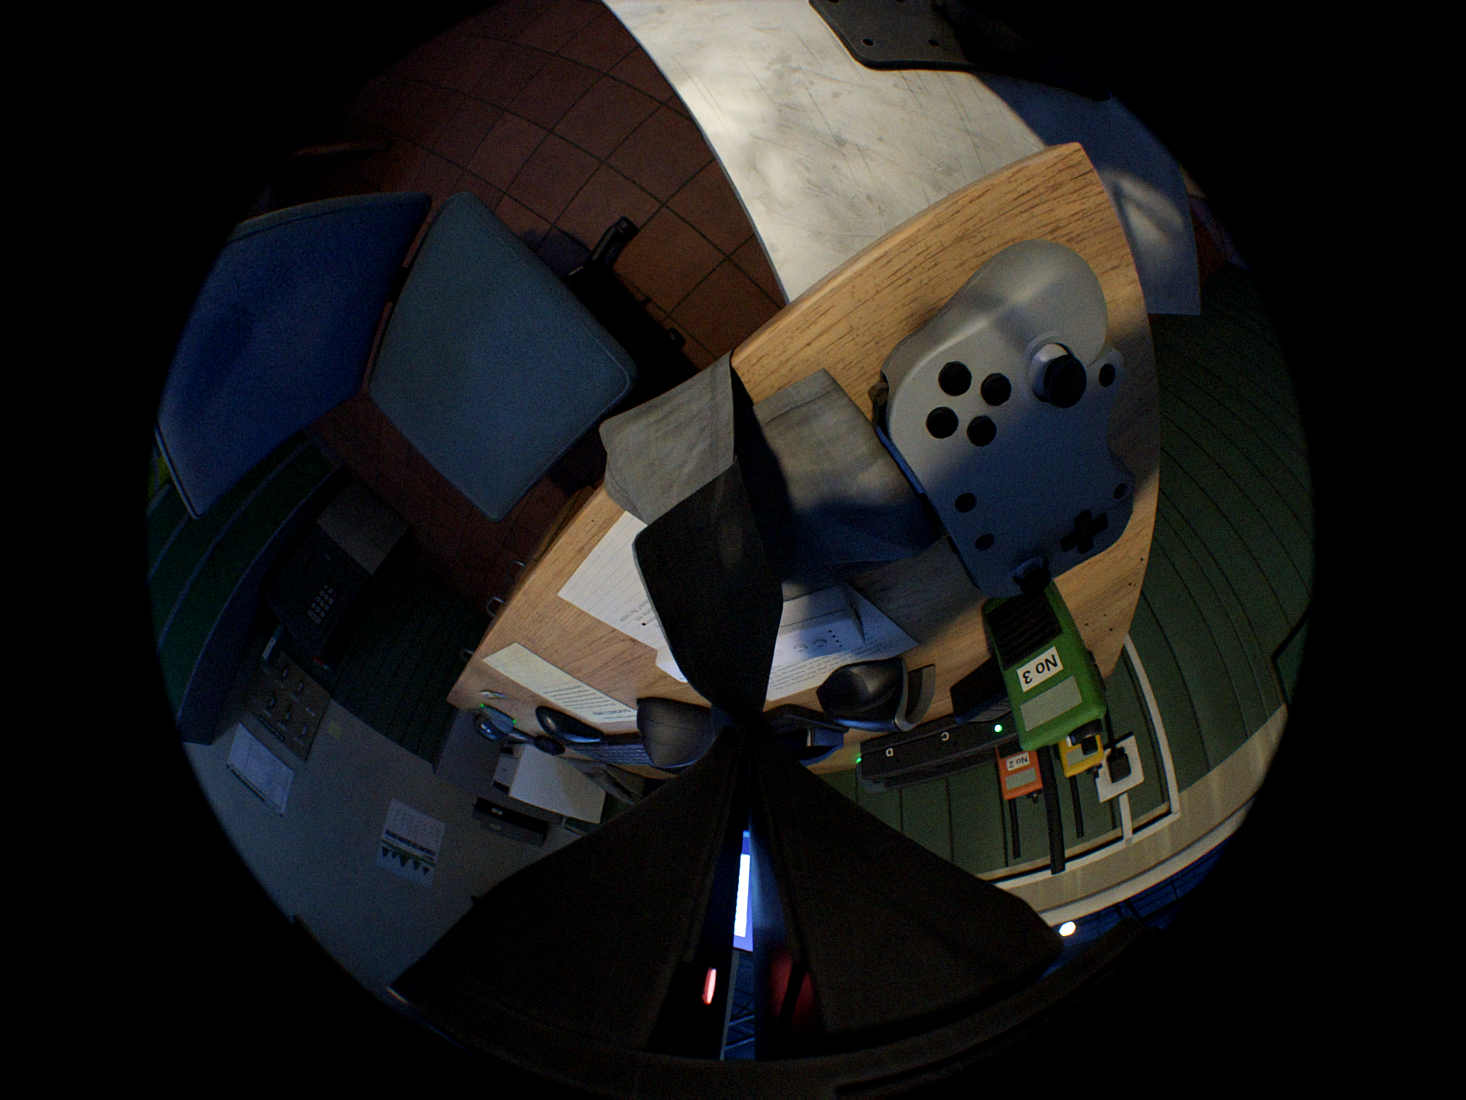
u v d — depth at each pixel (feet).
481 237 0.880
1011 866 0.874
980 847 1.086
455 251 0.892
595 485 3.660
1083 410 0.249
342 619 3.066
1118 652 0.908
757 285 2.219
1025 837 0.939
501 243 0.934
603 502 0.621
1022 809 1.064
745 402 0.473
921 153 0.295
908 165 0.320
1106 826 0.611
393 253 0.720
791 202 0.414
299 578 2.547
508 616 0.977
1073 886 0.518
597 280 2.225
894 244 0.298
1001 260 0.216
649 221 1.894
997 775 1.313
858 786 1.902
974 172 0.288
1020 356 0.240
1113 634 0.806
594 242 1.997
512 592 2.457
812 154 0.342
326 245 0.344
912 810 1.537
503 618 0.993
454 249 0.885
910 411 0.313
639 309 2.401
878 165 0.335
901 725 0.771
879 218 0.408
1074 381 0.211
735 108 0.286
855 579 0.695
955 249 0.282
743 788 0.202
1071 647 0.447
